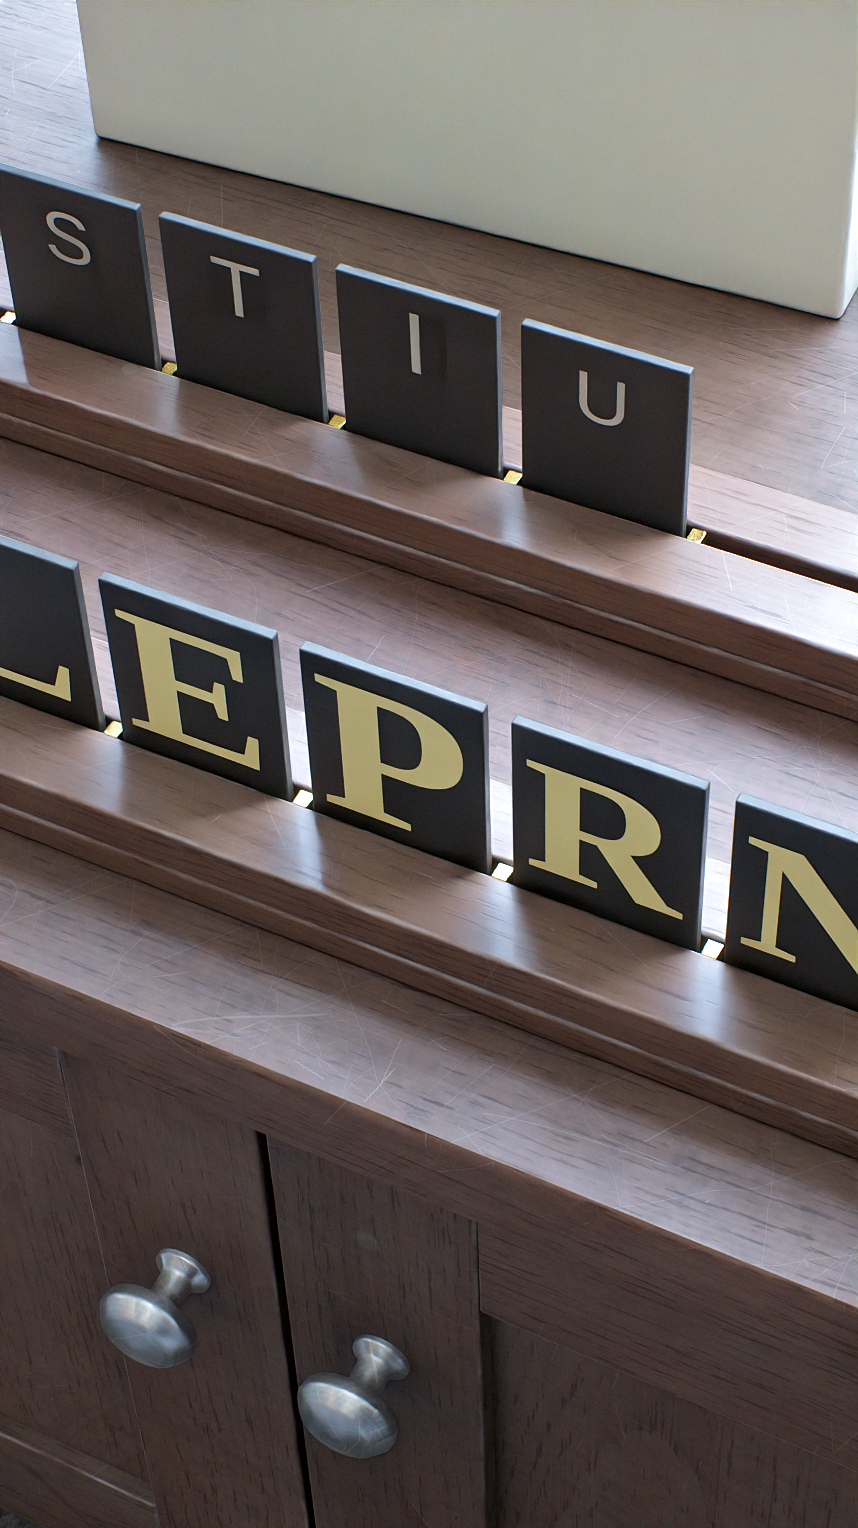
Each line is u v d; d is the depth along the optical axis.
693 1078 0.770
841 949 0.747
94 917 0.826
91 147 1.083
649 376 0.848
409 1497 0.967
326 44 1.006
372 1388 0.889
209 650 0.787
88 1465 1.093
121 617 0.796
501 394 0.887
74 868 0.839
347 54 1.005
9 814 0.842
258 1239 0.888
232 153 1.061
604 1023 0.772
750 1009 0.761
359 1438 0.878
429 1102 0.778
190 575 0.922
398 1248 0.850
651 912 0.775
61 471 0.958
